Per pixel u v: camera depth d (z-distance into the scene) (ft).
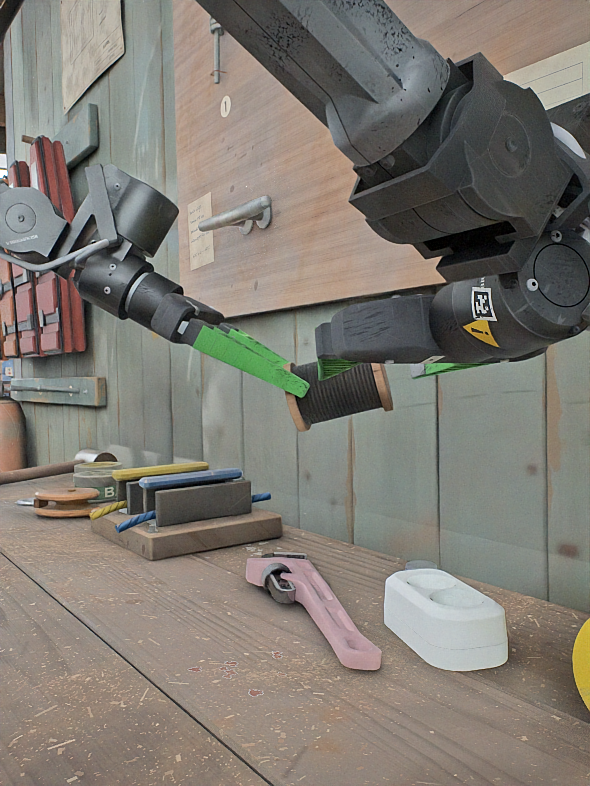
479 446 2.408
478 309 1.151
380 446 2.821
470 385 2.431
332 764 1.210
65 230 2.027
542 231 1.037
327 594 1.957
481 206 0.931
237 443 3.763
